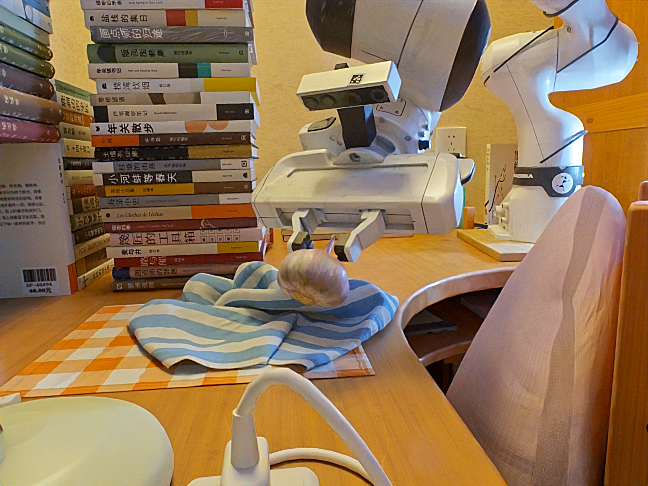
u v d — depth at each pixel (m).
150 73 0.597
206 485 0.200
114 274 0.642
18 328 0.503
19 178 0.603
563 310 0.385
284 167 0.460
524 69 0.808
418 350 0.729
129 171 0.610
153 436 0.243
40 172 0.604
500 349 0.403
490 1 1.208
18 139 0.535
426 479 0.246
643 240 0.293
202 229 0.640
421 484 0.242
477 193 1.292
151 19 0.596
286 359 0.393
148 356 0.415
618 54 0.758
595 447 0.349
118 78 0.595
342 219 0.412
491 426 0.380
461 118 1.253
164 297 0.608
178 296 0.611
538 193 0.834
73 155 0.652
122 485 0.205
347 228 0.407
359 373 0.370
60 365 0.401
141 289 0.645
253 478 0.164
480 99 1.249
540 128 0.817
